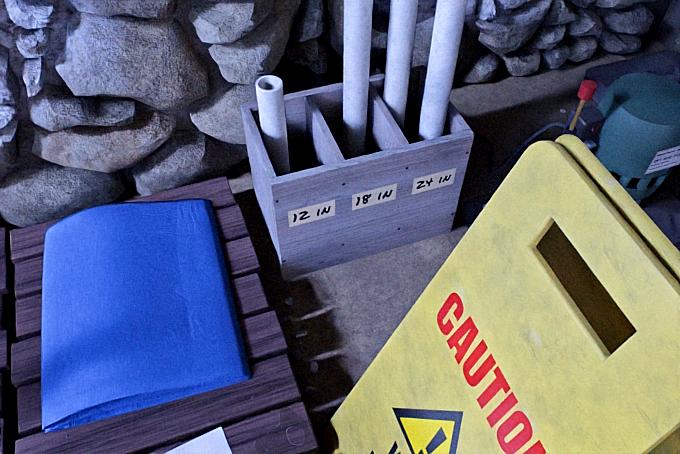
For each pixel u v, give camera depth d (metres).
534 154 0.431
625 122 0.888
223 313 0.903
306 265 1.058
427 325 0.587
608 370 0.384
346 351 0.981
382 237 1.074
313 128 0.997
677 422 0.341
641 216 0.373
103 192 1.132
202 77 1.053
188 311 0.893
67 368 0.815
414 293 1.054
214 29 0.970
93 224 0.969
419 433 0.618
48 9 0.888
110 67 0.954
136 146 1.060
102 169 1.076
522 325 0.458
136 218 0.990
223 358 0.852
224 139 1.116
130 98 1.068
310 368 0.950
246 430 0.806
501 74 1.466
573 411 0.416
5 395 0.847
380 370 0.690
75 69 0.950
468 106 1.386
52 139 1.035
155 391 0.805
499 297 0.481
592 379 0.397
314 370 0.950
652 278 0.349
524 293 0.453
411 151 0.920
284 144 0.984
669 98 0.888
